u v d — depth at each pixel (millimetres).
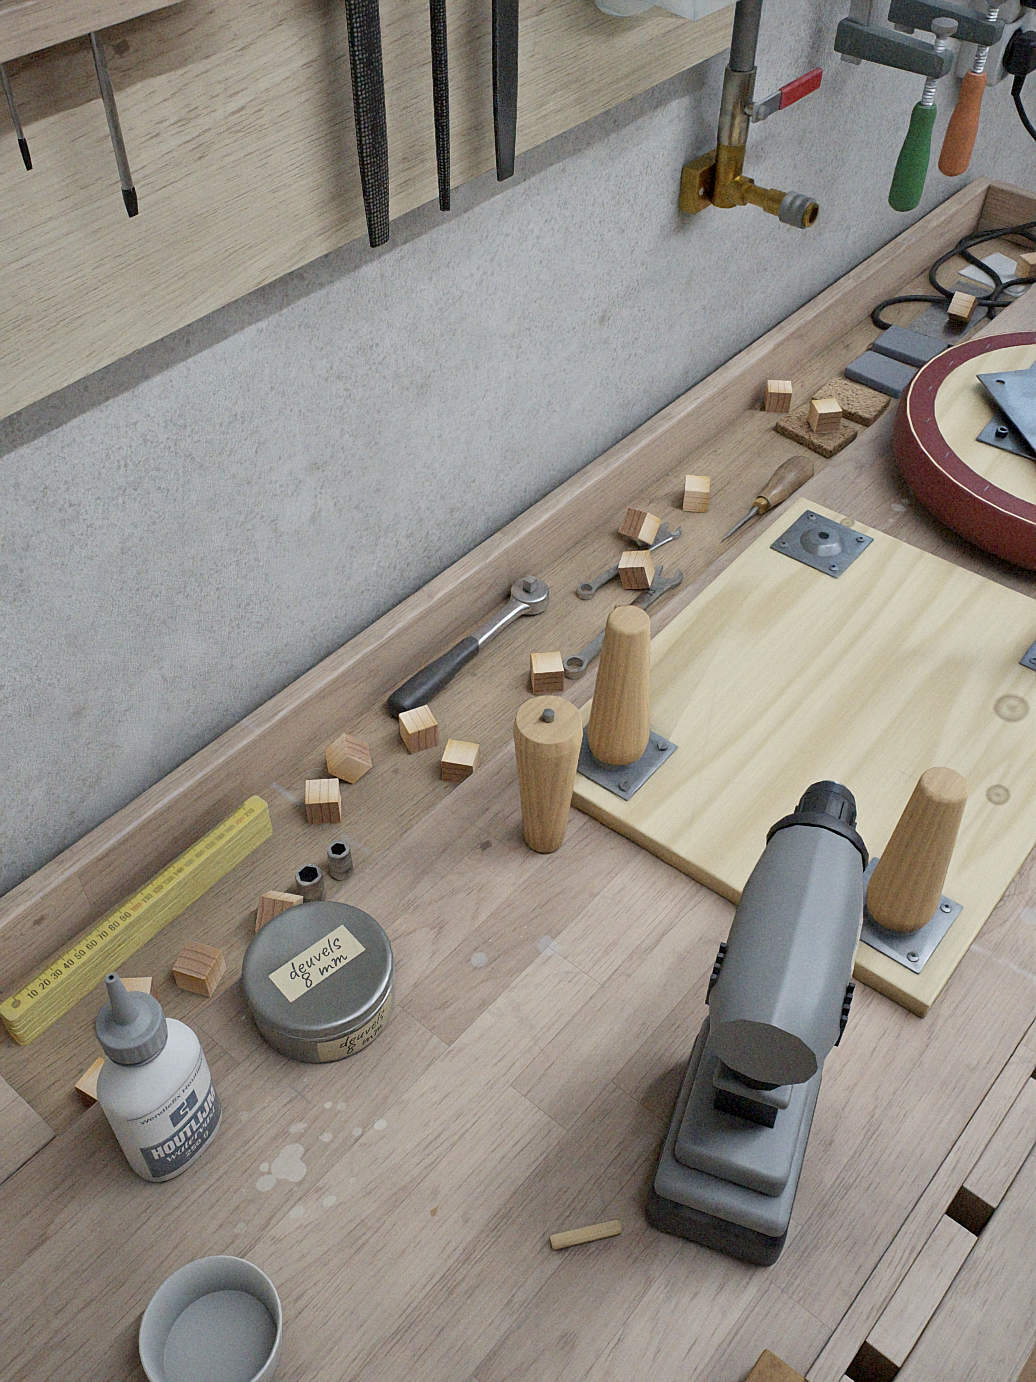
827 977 579
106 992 902
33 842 901
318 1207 737
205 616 927
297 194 765
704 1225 699
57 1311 698
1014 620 1047
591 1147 761
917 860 782
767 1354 657
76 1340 688
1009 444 1133
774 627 1042
